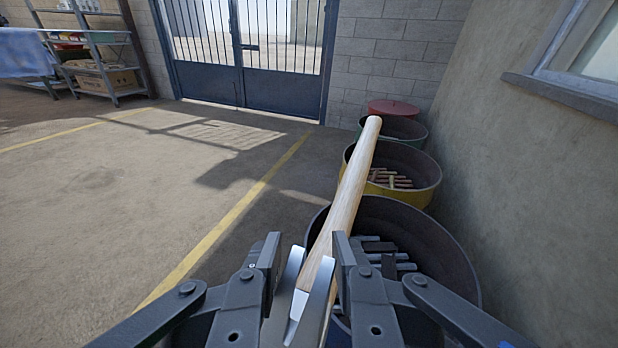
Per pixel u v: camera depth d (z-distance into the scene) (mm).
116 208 1222
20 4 3146
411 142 1274
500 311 597
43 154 1670
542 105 639
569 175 501
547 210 534
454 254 637
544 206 545
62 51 2703
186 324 67
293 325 93
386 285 82
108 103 2790
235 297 71
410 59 1868
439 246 697
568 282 444
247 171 1603
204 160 1707
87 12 2200
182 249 1017
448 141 1326
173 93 3011
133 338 56
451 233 988
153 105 2807
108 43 2423
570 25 662
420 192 862
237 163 1689
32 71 1909
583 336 395
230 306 67
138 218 1167
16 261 929
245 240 1078
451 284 647
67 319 758
